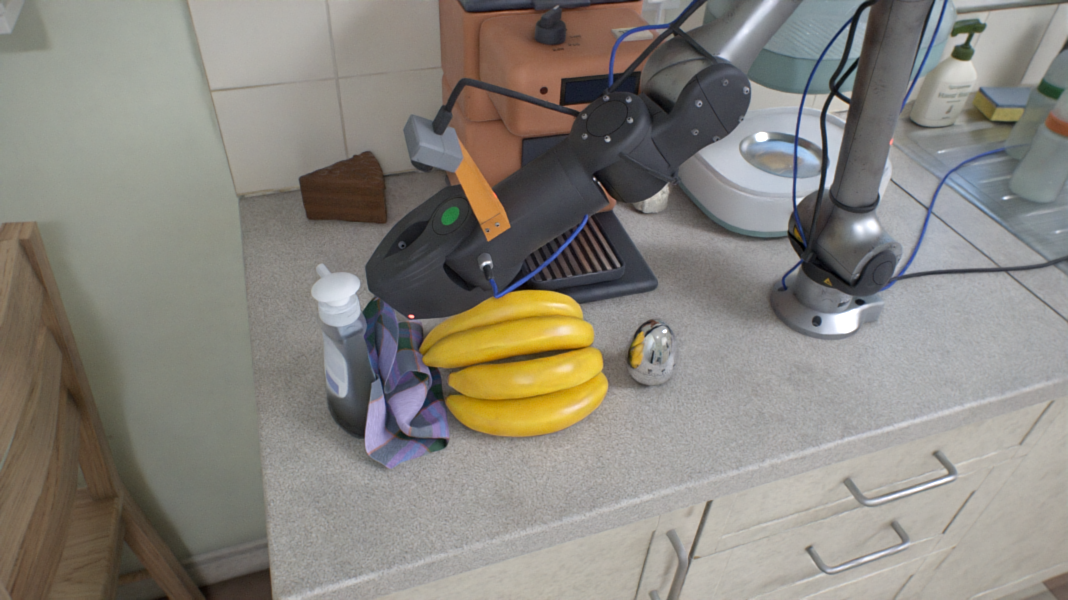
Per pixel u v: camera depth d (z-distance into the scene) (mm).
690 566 857
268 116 957
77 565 1077
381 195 951
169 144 947
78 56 849
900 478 902
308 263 916
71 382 1001
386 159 1052
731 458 723
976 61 1310
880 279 785
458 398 734
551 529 664
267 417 736
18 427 817
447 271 643
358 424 735
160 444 1264
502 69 698
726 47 574
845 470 836
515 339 715
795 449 735
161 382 1182
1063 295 933
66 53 843
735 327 863
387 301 662
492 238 603
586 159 588
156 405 1208
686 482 701
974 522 1097
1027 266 965
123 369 1142
